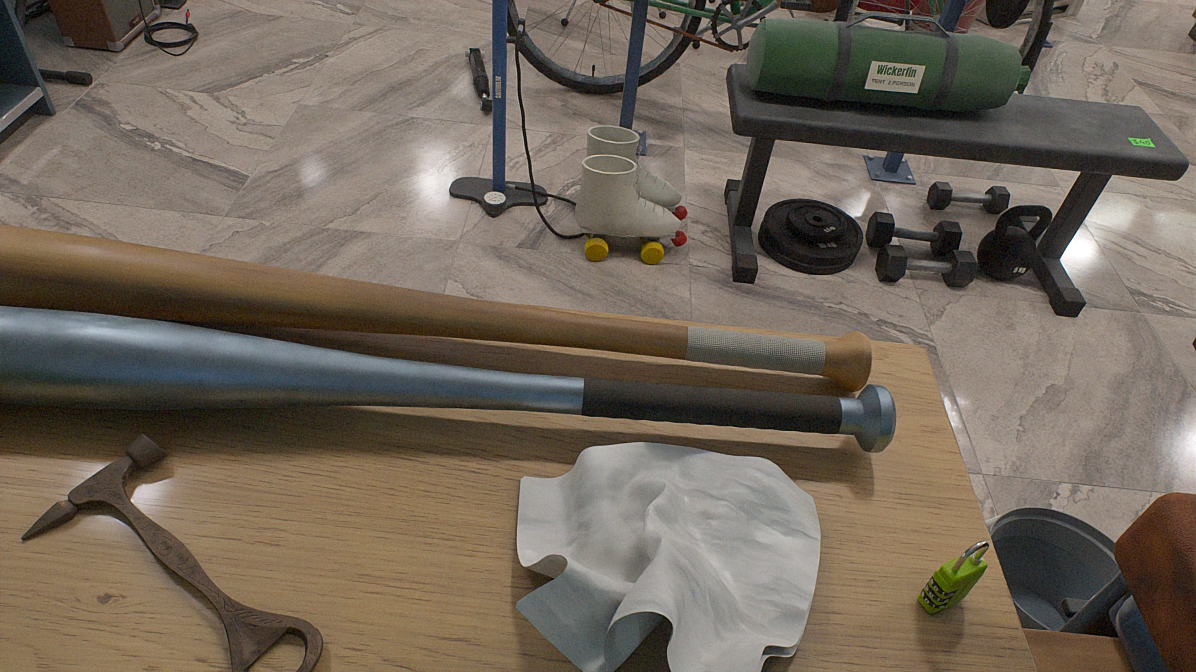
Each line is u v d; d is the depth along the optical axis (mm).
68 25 2569
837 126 1849
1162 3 3911
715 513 531
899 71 1808
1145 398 1919
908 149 1875
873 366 662
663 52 2658
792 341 618
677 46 2636
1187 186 2664
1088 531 1342
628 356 644
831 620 496
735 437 594
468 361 623
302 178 2237
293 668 445
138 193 2118
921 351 681
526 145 2032
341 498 525
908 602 510
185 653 446
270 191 2180
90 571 475
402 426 572
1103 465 1755
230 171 2228
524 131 2011
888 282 2149
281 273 600
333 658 451
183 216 2068
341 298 596
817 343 620
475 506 530
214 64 2642
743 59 3055
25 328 521
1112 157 1870
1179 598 458
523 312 609
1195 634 445
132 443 521
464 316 603
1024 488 1688
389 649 458
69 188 2106
